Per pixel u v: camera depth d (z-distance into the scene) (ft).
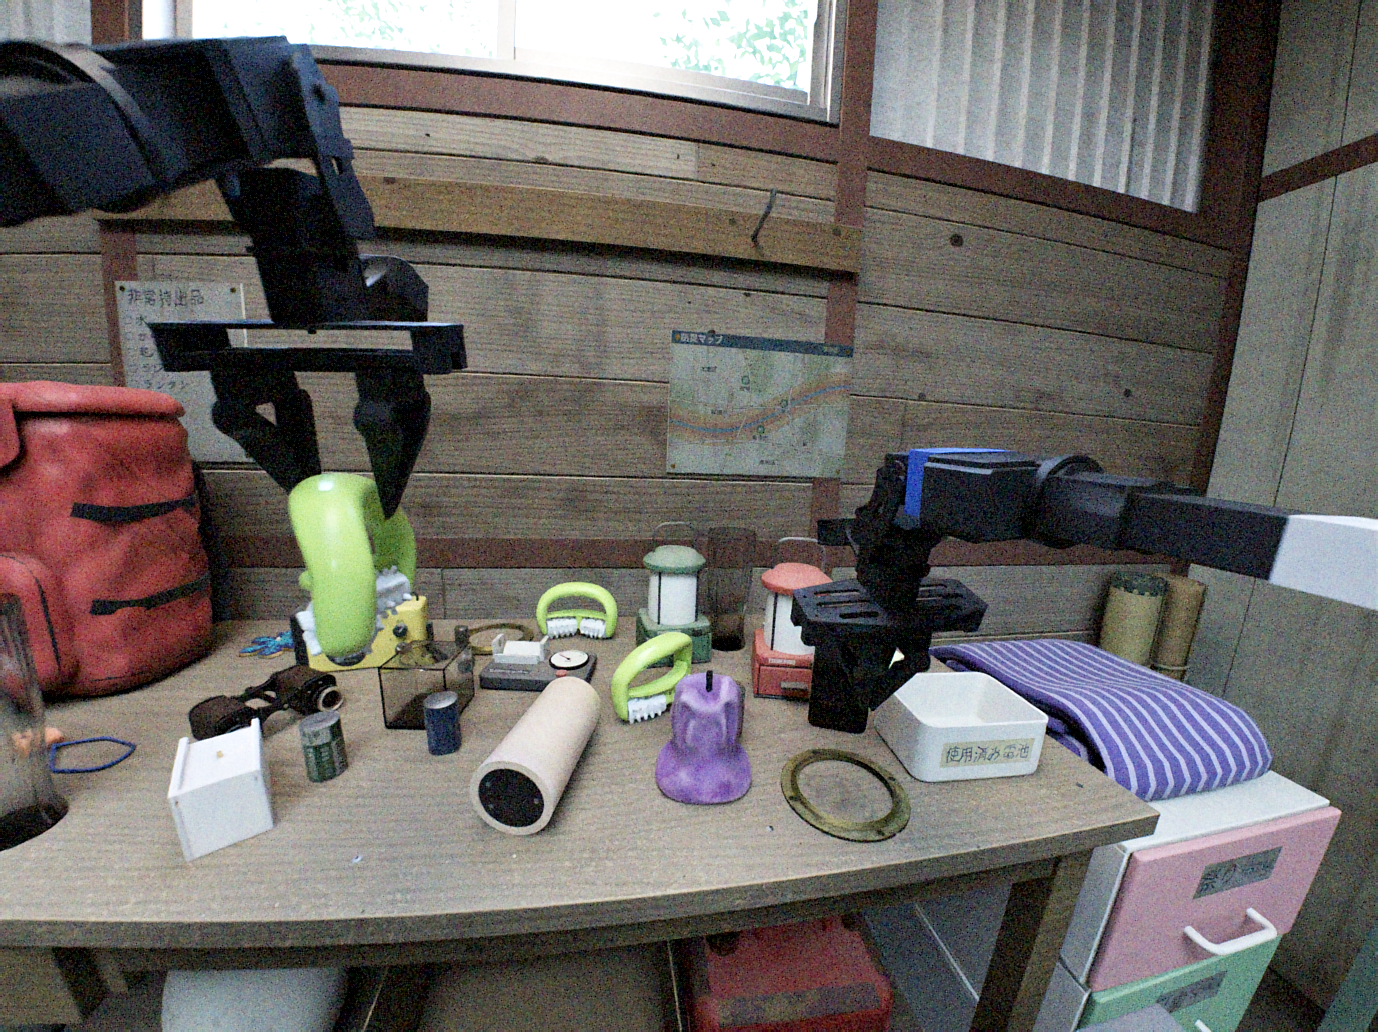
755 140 2.529
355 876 1.070
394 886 1.056
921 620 1.069
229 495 2.428
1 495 1.420
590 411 2.676
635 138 2.438
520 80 2.319
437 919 1.005
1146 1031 1.070
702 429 2.786
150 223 2.111
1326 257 2.791
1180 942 1.754
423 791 1.372
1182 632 3.189
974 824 1.333
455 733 1.561
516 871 1.127
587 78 2.339
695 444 2.796
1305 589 0.385
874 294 2.818
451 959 1.164
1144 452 3.399
